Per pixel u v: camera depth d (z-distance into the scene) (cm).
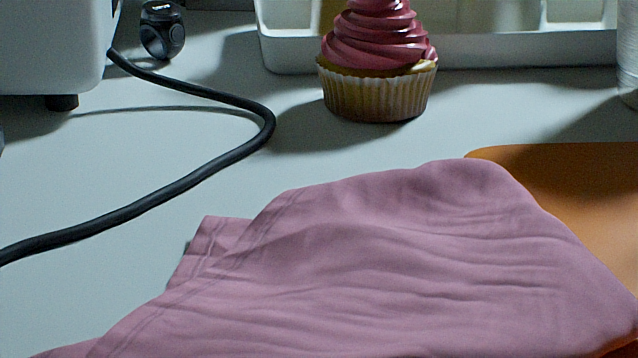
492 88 75.6
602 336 48.1
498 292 50.5
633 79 71.3
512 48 77.3
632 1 69.6
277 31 84.1
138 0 90.4
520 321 47.9
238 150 65.9
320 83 76.2
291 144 68.1
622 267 55.9
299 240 56.0
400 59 69.0
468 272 52.1
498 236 55.4
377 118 70.2
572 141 68.6
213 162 64.5
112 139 68.5
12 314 52.4
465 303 50.1
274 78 76.9
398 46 68.8
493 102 73.6
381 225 56.4
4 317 52.2
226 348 47.7
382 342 47.3
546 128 70.2
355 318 49.5
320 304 50.4
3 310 52.7
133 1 90.2
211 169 64.2
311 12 80.8
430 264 52.6
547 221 55.4
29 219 60.0
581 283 50.6
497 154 66.7
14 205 61.3
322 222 56.7
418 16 85.8
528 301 49.5
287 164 65.8
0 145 63.9
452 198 59.7
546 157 66.4
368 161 66.2
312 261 54.7
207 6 88.4
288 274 54.1
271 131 68.5
